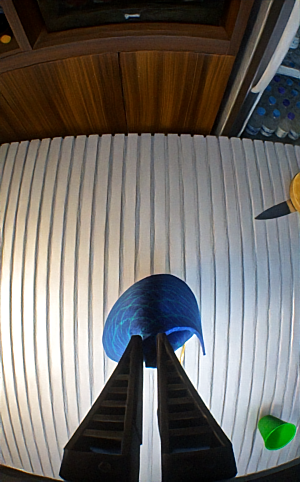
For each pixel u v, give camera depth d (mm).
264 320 569
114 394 95
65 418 516
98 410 86
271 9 371
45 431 512
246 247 609
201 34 537
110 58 610
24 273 611
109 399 95
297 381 528
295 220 623
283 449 471
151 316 185
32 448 483
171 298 268
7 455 468
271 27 404
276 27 390
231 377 539
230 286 590
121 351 257
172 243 613
